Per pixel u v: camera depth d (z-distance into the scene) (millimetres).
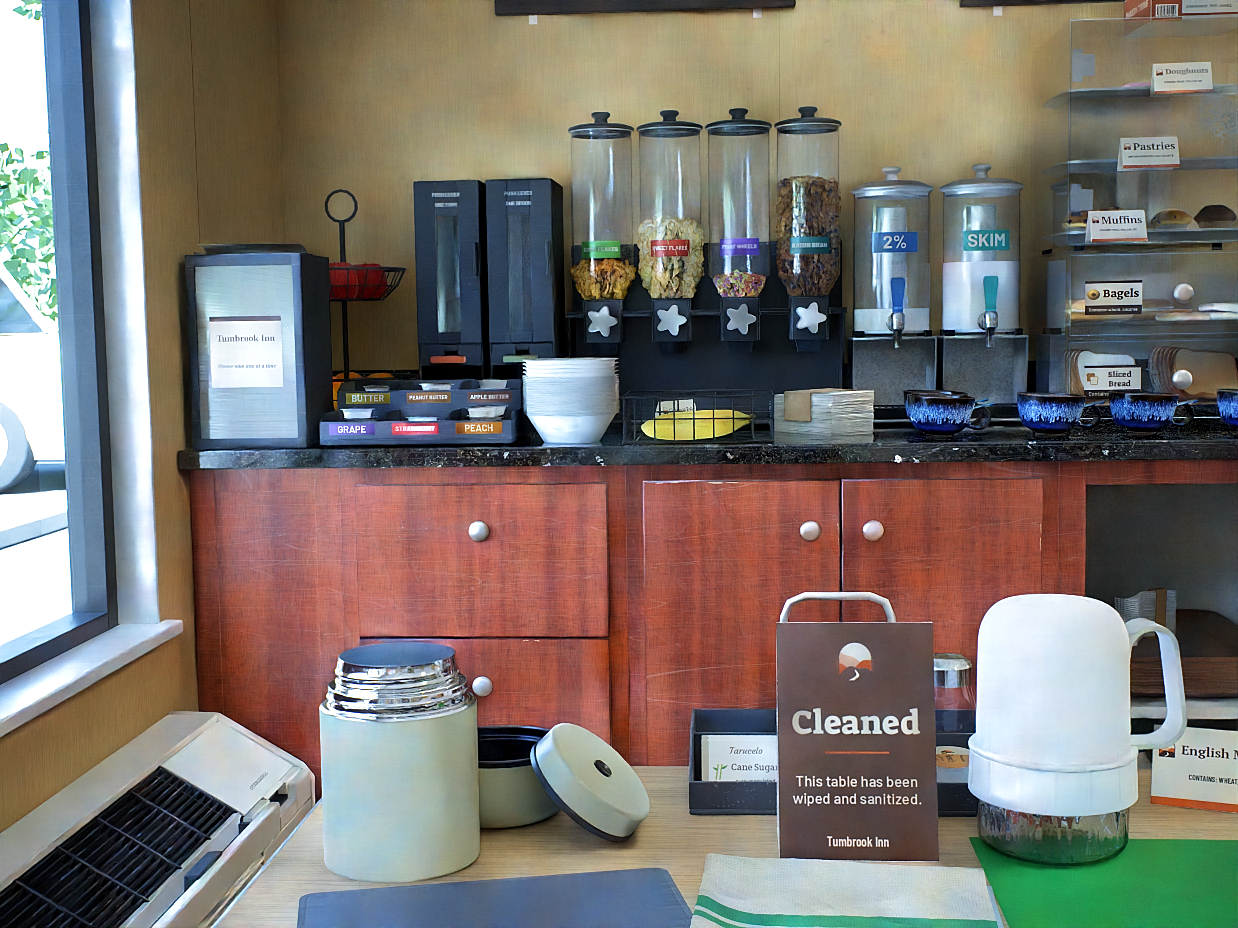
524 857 1037
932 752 1025
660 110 3025
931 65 2982
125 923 1784
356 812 993
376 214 3080
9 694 1959
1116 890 963
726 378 3028
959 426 2497
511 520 2486
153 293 2394
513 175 3055
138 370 2366
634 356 3037
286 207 3091
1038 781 987
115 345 2365
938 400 2477
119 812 2008
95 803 1984
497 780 1083
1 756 1889
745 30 3000
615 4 2991
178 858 2084
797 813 1026
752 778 1146
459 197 2842
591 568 2484
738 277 2900
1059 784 984
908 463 2454
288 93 3071
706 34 3006
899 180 2855
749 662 2480
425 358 2880
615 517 2494
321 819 1124
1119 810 994
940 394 2575
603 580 2485
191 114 2572
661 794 1168
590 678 2500
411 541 2500
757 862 973
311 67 3063
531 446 2452
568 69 3030
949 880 951
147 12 2385
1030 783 990
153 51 2407
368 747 986
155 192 2408
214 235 2678
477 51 3039
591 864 1022
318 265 2577
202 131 2624
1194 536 3020
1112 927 906
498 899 952
